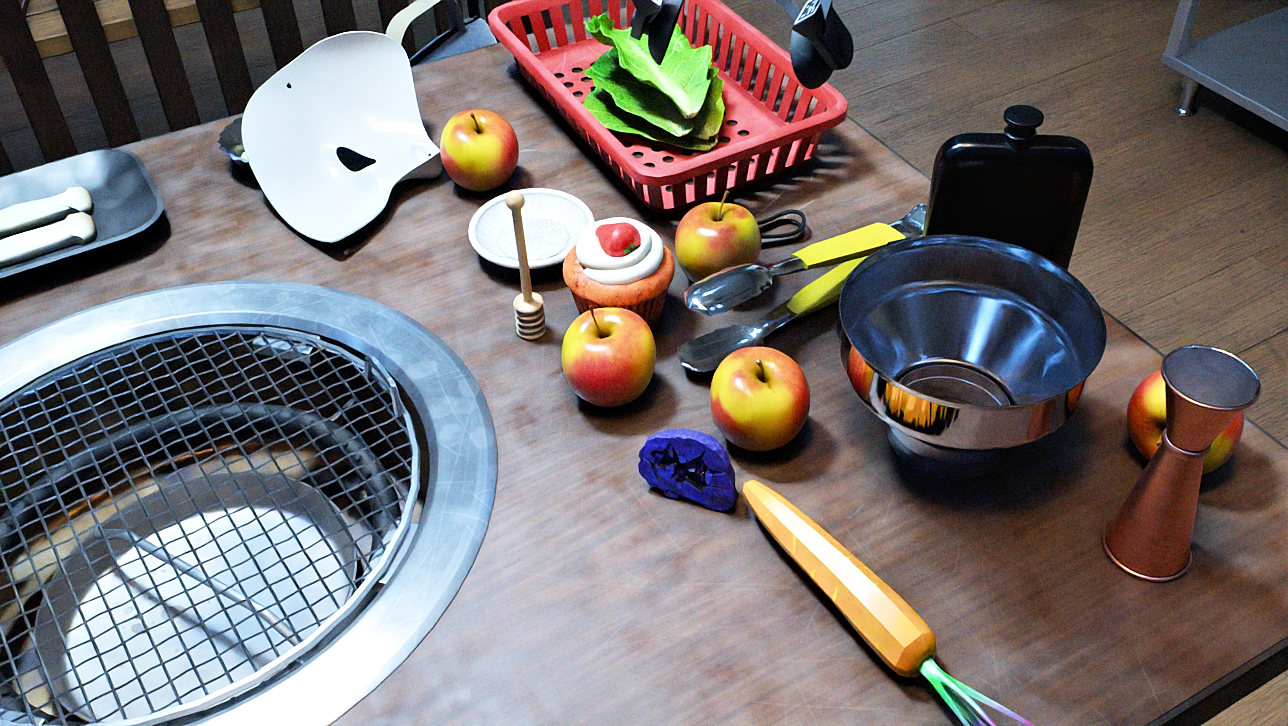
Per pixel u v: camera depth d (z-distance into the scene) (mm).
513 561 672
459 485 711
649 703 605
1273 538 675
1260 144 2269
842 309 683
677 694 608
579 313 810
